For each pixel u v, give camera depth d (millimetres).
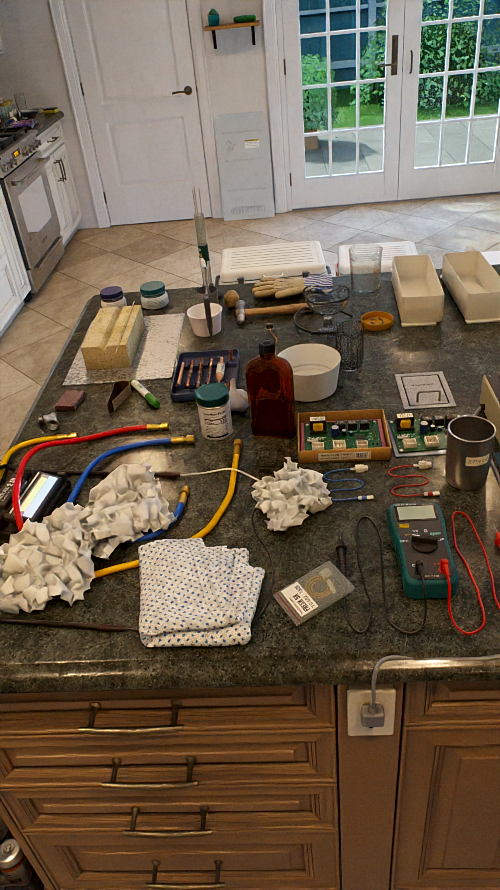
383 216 5187
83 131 5179
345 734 1063
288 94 5005
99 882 1435
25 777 1178
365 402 1450
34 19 4773
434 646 934
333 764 1117
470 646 928
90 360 1664
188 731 1077
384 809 1199
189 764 1113
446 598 1000
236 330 1790
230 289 2018
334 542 1116
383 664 931
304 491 1193
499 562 1047
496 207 5112
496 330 1656
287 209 5498
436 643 937
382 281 1961
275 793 1182
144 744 1102
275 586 1050
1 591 1065
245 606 986
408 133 5136
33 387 3503
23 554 1097
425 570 995
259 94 5008
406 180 5338
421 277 1941
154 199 5483
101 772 1166
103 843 1319
